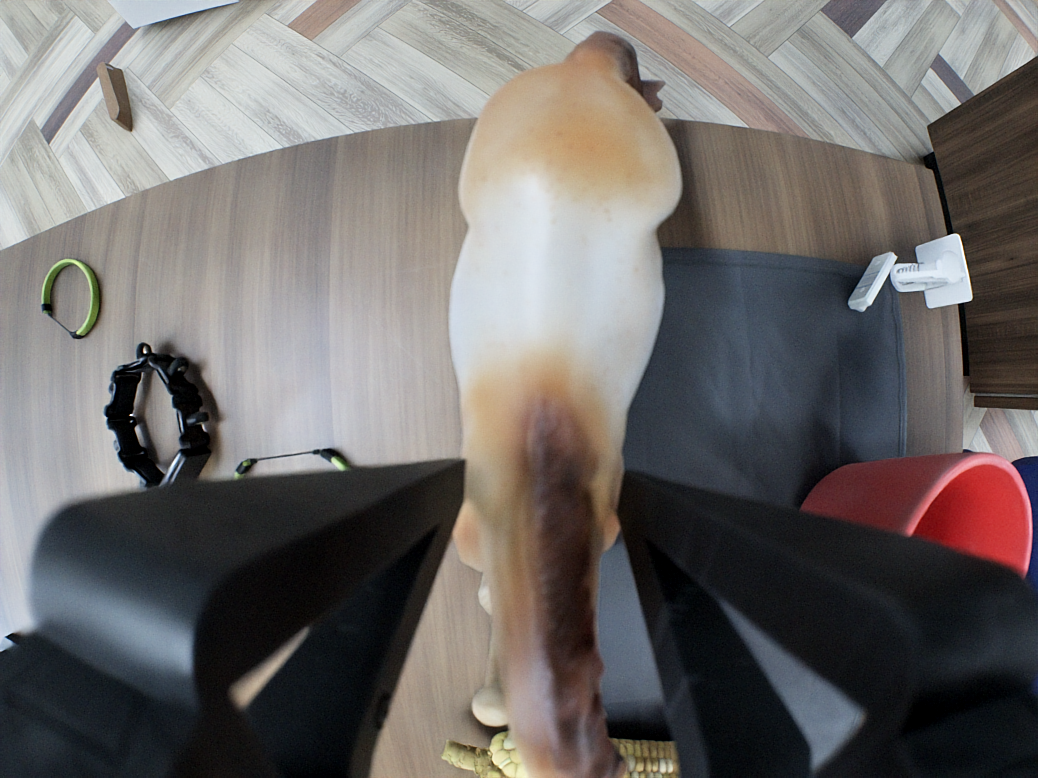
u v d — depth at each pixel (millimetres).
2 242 1101
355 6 1105
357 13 1106
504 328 98
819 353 219
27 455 216
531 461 89
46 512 217
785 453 220
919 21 1120
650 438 218
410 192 216
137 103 1100
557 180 90
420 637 221
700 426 219
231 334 216
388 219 216
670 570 76
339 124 1117
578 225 92
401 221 216
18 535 217
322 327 217
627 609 220
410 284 217
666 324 217
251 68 1106
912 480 139
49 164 1097
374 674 56
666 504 73
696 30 1119
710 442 219
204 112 1107
